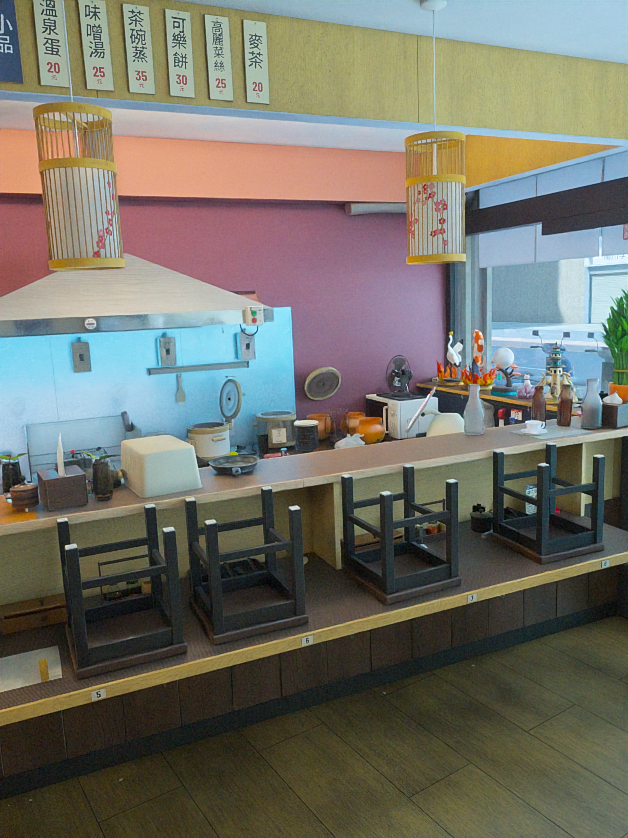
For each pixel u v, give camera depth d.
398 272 5.080
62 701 1.906
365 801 2.447
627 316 3.451
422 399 4.732
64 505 2.294
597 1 2.398
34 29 2.103
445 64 2.702
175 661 2.065
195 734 2.816
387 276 5.047
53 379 4.192
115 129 3.860
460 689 3.117
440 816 2.363
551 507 3.032
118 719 2.667
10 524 2.161
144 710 2.707
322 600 2.443
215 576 2.124
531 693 3.064
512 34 2.674
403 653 3.196
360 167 4.656
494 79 2.805
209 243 4.472
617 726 2.809
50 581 2.489
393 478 3.039
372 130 4.121
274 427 4.534
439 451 2.929
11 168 3.794
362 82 2.569
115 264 1.944
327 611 2.355
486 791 2.473
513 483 3.329
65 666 2.061
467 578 2.582
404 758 2.667
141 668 2.032
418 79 2.663
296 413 4.898
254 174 4.361
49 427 4.214
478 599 2.478
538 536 2.686
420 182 2.347
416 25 2.547
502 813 2.365
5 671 2.043
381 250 4.997
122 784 2.584
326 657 3.024
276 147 4.396
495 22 2.548
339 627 2.249
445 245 2.374
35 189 3.857
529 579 2.568
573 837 2.249
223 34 2.327
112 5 2.183
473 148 4.282
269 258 4.654
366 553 2.671
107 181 1.920
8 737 2.504
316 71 2.490
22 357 4.102
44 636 2.256
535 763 2.609
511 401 4.281
